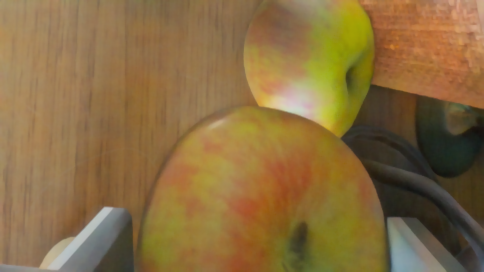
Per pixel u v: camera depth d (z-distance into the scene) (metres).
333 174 0.109
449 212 0.181
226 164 0.108
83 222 0.236
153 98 0.252
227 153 0.111
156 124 0.253
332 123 0.222
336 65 0.217
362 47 0.225
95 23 0.242
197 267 0.100
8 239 0.223
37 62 0.230
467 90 0.216
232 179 0.106
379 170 0.214
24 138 0.227
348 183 0.108
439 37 0.210
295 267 0.104
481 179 0.347
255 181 0.105
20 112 0.227
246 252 0.099
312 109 0.219
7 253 0.222
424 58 0.225
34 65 0.230
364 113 0.307
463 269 0.088
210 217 0.103
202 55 0.264
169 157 0.129
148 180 0.250
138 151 0.248
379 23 0.244
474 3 0.189
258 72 0.237
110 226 0.117
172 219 0.109
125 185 0.245
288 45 0.222
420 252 0.094
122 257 0.119
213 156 0.112
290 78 0.221
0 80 0.224
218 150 0.112
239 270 0.097
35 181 0.228
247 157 0.109
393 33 0.237
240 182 0.105
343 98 0.220
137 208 0.247
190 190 0.109
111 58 0.244
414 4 0.218
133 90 0.248
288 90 0.222
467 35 0.196
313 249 0.106
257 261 0.099
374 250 0.105
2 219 0.222
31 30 0.230
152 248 0.112
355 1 0.233
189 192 0.109
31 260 0.226
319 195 0.106
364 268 0.102
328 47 0.217
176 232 0.106
